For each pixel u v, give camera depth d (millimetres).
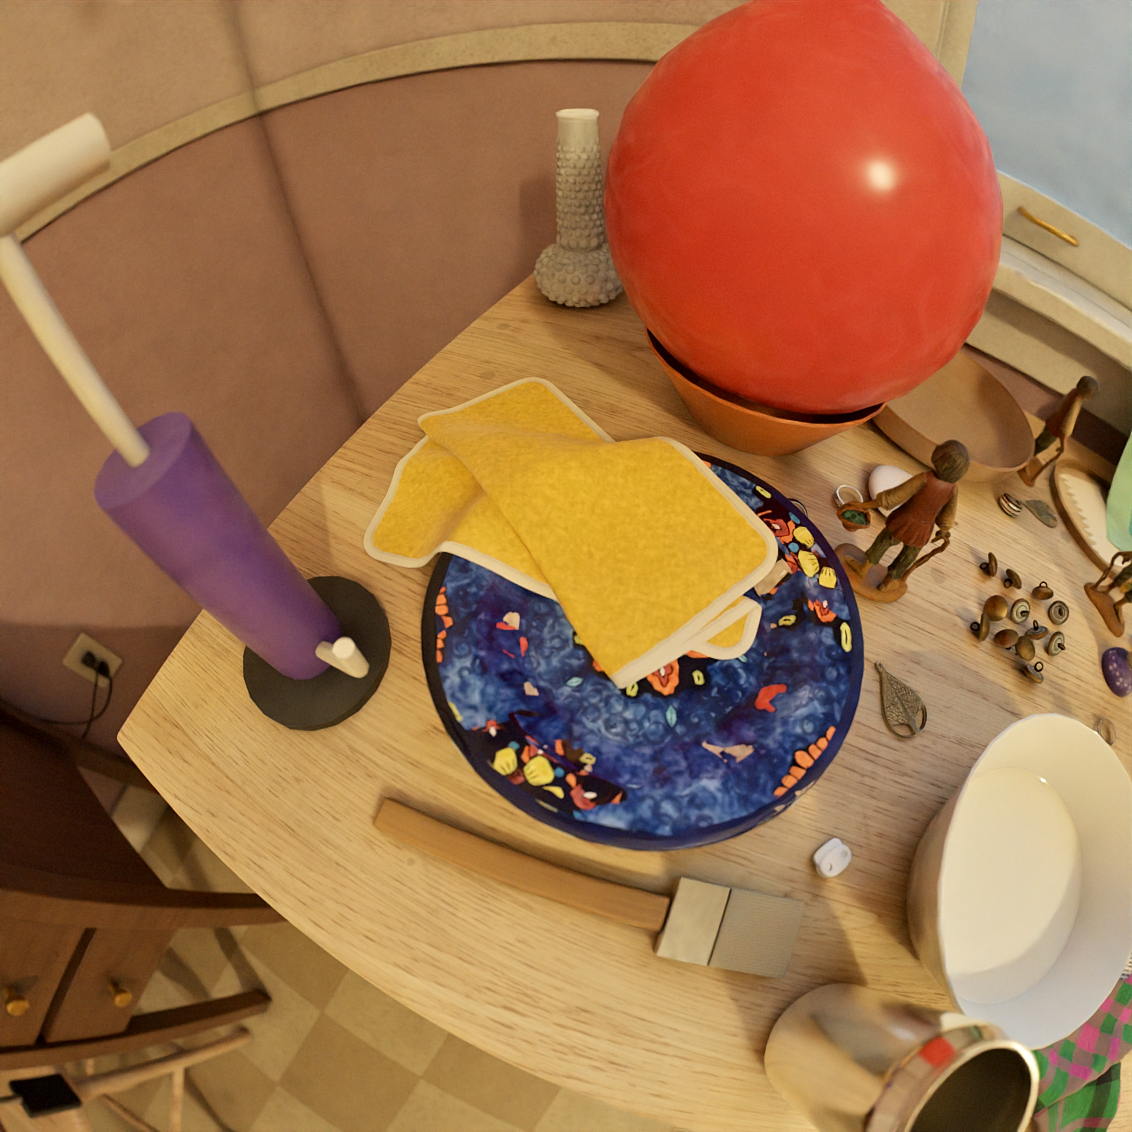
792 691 237
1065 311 281
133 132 383
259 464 916
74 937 275
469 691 239
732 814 200
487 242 631
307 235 743
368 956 192
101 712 663
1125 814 138
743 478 305
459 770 247
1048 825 172
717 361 250
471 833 222
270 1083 556
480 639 258
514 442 323
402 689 272
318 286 845
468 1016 176
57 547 553
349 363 1005
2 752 384
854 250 161
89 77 271
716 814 201
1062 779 178
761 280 190
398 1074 603
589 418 384
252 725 260
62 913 259
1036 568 292
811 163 145
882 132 128
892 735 240
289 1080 568
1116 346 262
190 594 184
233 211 611
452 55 400
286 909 203
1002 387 363
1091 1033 100
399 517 338
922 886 163
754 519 290
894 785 224
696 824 199
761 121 146
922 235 149
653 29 313
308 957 729
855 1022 118
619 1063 161
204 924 465
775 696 241
